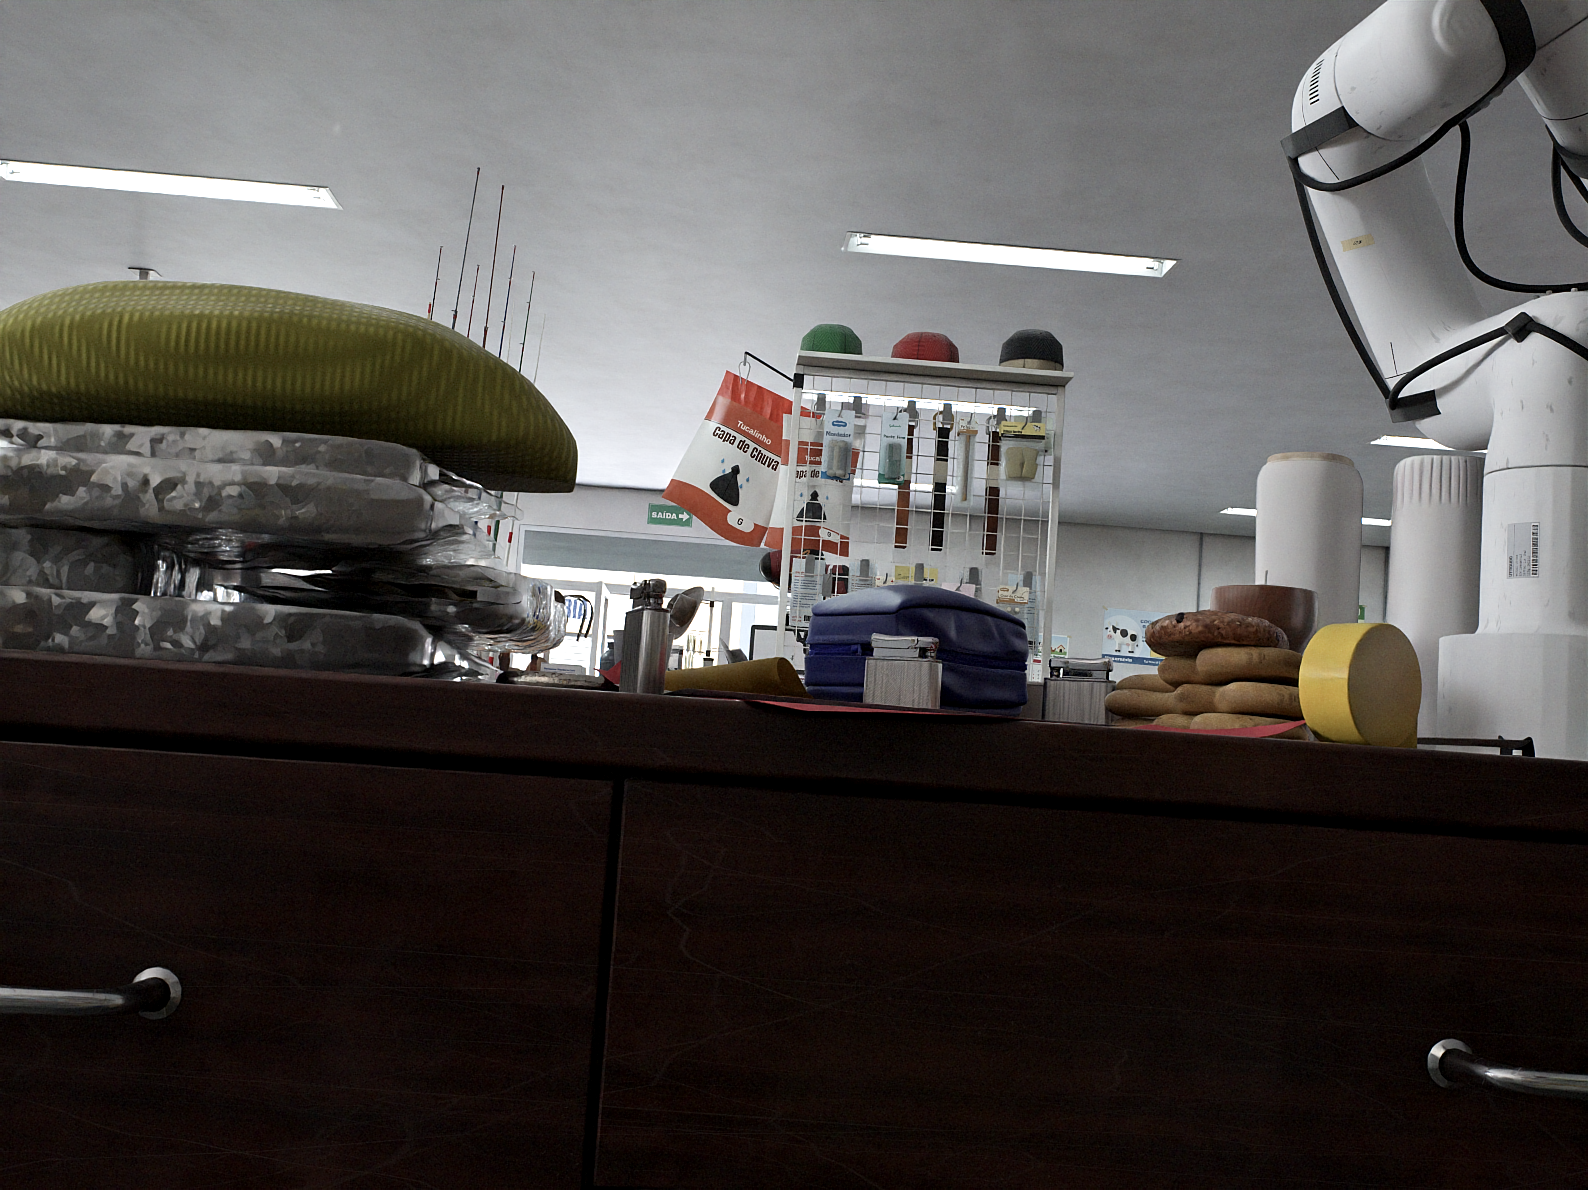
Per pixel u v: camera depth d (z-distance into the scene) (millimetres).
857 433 4816
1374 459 10761
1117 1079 720
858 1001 717
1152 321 7894
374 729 714
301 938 707
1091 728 731
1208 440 10525
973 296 7683
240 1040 702
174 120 6132
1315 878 733
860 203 6512
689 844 719
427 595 963
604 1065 709
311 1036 704
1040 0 4702
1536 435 1008
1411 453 10496
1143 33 4865
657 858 718
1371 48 1038
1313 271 6972
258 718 712
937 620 1061
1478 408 1070
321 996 706
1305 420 9771
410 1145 702
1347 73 1067
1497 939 734
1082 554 14311
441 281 8059
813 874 721
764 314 8250
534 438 1006
